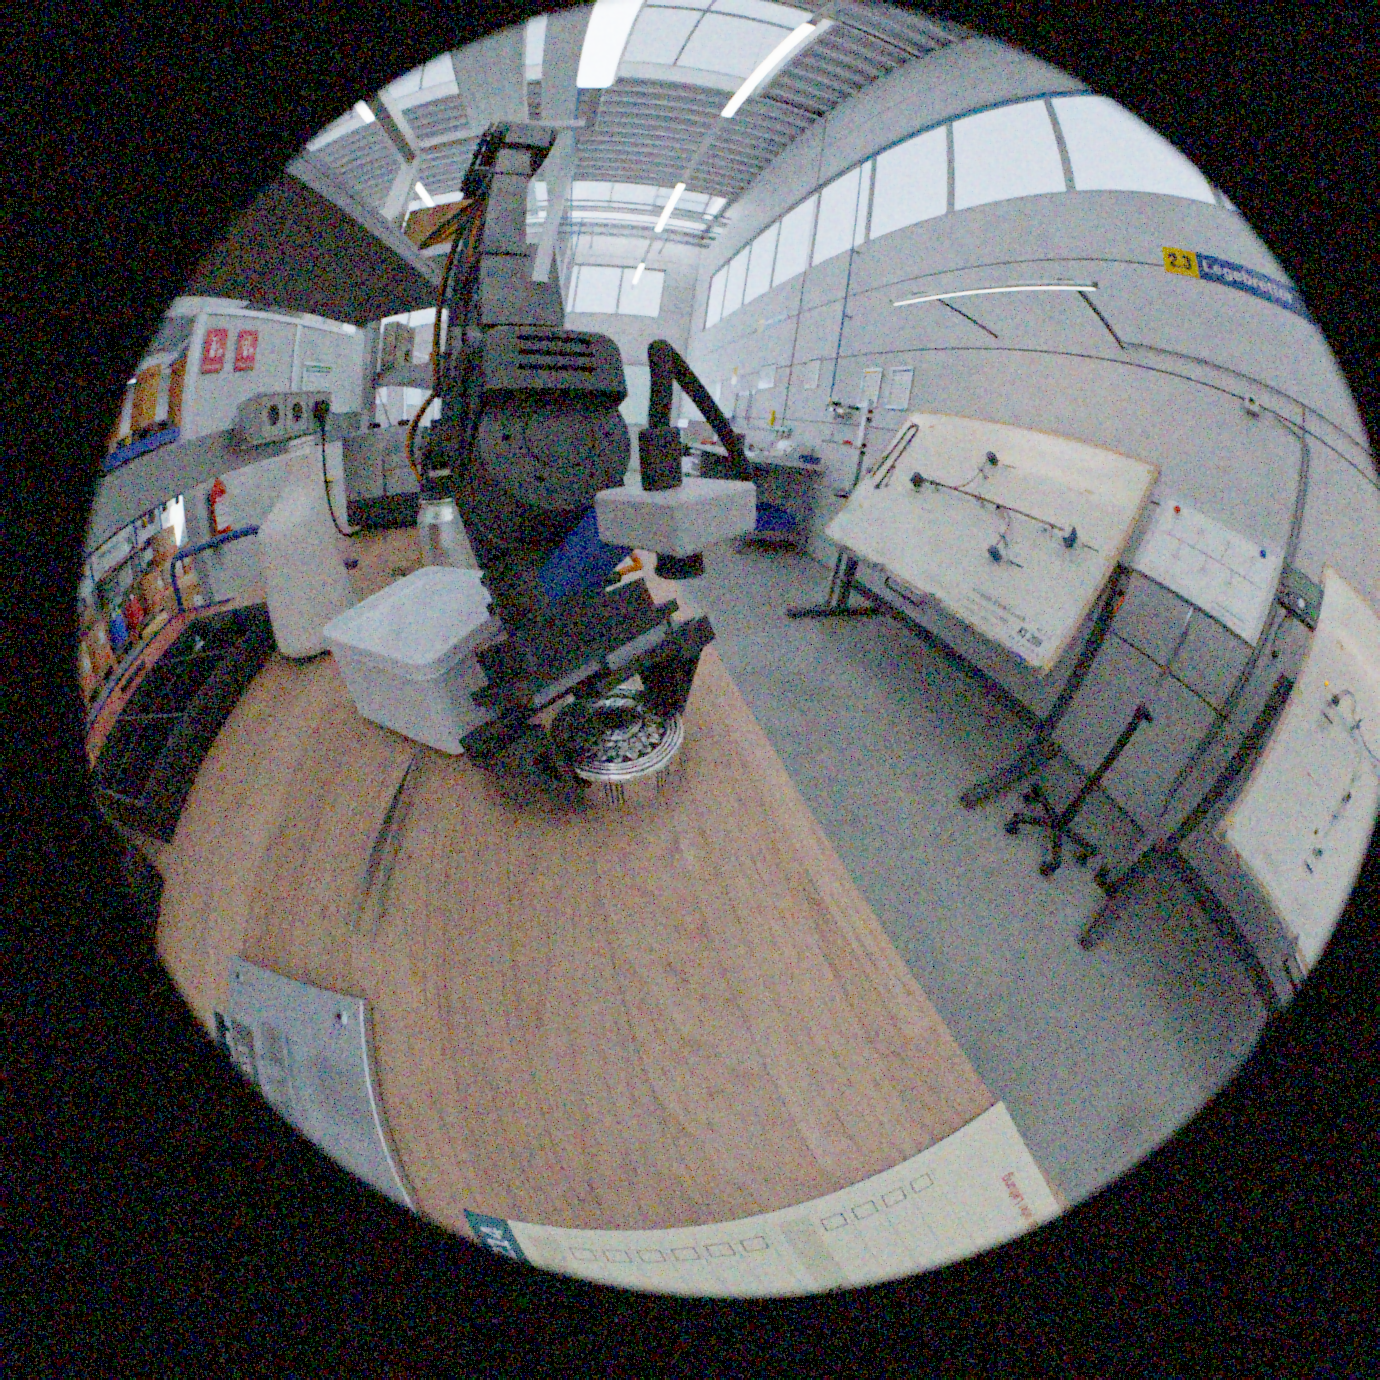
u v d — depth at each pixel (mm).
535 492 113
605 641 176
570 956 120
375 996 70
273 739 151
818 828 197
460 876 137
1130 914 748
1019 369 1488
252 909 59
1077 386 1215
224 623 185
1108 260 703
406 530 575
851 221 2272
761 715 1636
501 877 143
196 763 87
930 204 1498
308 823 121
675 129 2197
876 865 1055
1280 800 277
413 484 560
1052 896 899
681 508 94
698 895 156
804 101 1450
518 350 99
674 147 2665
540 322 155
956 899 939
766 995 118
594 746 192
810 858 180
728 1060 92
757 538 3523
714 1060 92
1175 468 879
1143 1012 391
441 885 129
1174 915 660
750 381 4591
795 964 131
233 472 782
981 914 883
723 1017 108
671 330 6983
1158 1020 326
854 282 2467
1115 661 1300
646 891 154
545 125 121
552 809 183
